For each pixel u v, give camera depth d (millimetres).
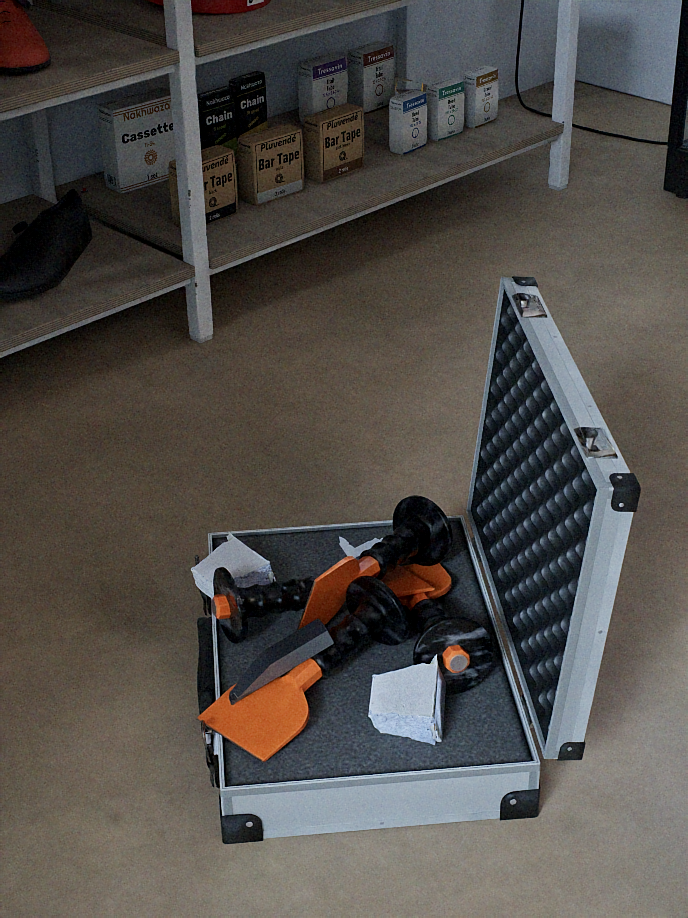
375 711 1527
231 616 1646
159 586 1878
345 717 1561
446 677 1579
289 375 2346
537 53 3508
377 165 2729
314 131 2616
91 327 2502
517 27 3423
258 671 1565
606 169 3079
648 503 2018
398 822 1515
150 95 2621
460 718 1556
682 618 1803
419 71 3248
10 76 2096
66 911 1434
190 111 2249
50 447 2172
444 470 2099
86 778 1588
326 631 1570
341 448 2155
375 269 2680
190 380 2338
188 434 2196
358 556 1807
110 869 1479
